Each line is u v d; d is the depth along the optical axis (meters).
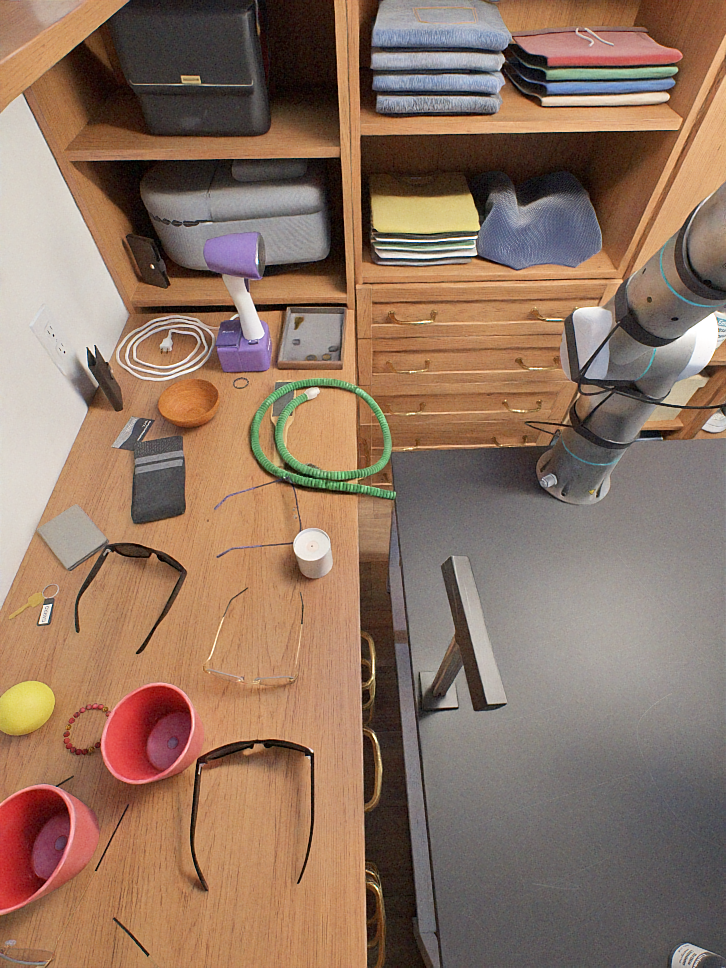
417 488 1.049
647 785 0.726
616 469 1.078
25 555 0.803
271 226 1.082
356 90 0.861
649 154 1.029
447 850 0.681
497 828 0.695
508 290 1.174
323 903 0.544
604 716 0.781
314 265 1.255
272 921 0.536
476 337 1.287
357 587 0.768
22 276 0.822
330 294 1.178
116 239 1.106
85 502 0.865
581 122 0.920
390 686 1.525
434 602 0.896
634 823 0.699
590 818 0.702
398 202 1.176
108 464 0.916
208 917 0.538
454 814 0.705
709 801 0.714
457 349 1.327
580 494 1.007
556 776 0.733
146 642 0.702
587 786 0.725
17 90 0.436
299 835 0.581
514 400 1.498
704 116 0.896
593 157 1.268
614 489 1.046
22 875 0.541
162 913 0.540
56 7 0.535
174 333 1.150
